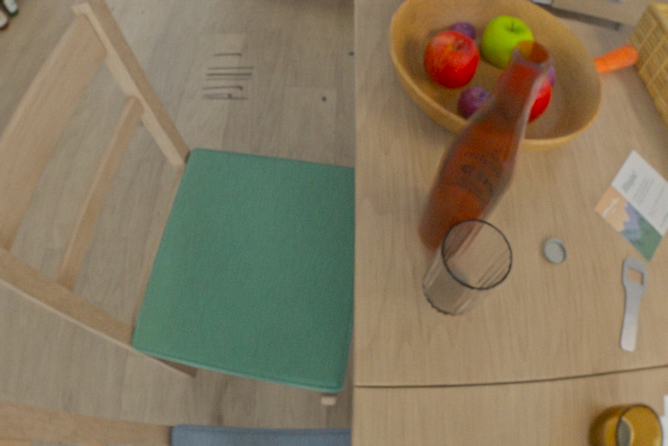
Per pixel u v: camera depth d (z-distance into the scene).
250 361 0.694
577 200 0.508
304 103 1.534
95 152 1.445
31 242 1.286
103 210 1.341
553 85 0.557
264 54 1.648
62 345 1.140
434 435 0.391
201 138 1.465
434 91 0.567
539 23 0.593
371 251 0.476
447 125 0.497
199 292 0.745
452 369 0.420
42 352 1.126
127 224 1.320
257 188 0.837
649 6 0.559
